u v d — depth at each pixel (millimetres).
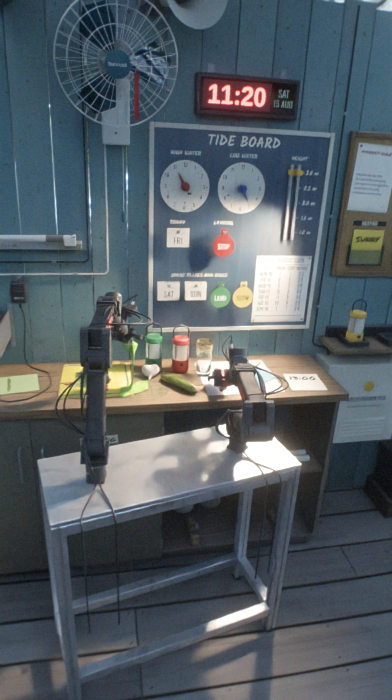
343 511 2527
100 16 1350
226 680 1676
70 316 1997
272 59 1763
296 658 1763
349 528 2413
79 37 1623
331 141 1900
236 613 1775
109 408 1732
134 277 1985
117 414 1765
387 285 2226
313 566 2173
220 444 1644
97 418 1388
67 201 1822
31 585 2008
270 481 1533
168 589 2025
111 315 1426
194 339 2145
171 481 1447
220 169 1867
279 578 1751
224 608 1951
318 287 2162
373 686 1673
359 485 2684
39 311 1964
